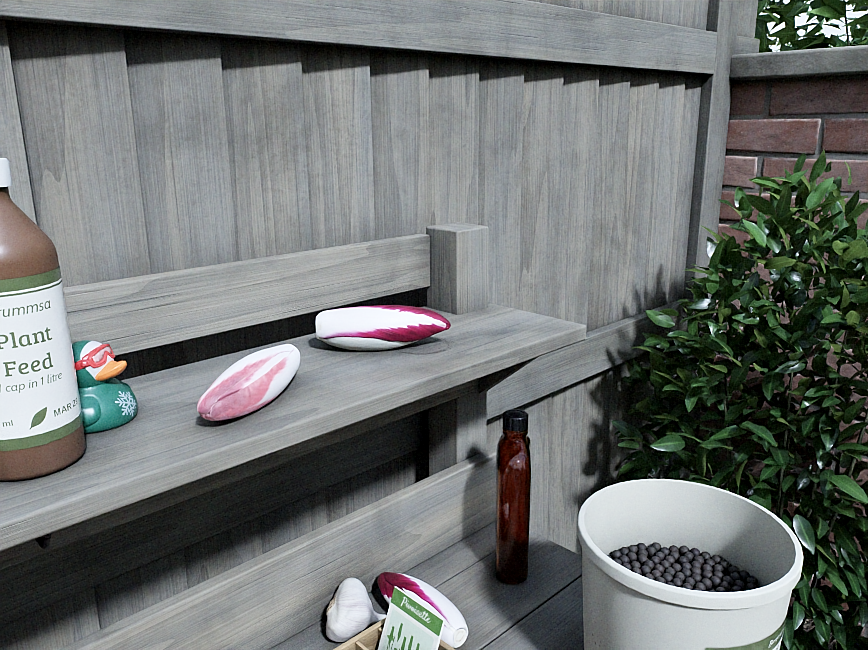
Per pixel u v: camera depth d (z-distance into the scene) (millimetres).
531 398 1213
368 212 924
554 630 814
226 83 769
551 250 1213
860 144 1361
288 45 802
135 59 700
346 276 849
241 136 791
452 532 971
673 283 1551
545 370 1226
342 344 768
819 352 1429
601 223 1312
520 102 1087
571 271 1272
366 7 836
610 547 772
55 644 748
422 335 779
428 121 964
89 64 666
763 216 1189
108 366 587
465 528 990
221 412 575
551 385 1247
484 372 755
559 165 1183
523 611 846
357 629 787
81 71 663
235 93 777
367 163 908
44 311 488
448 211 1033
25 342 481
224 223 788
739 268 1279
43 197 667
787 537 673
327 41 809
